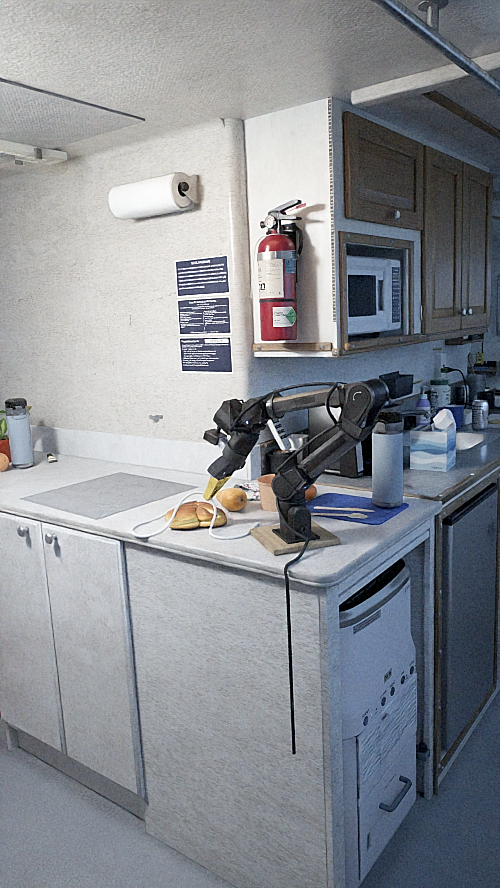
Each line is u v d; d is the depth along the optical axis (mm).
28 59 1438
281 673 1467
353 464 2070
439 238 2412
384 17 1314
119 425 2463
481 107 1954
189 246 2111
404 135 2160
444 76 1597
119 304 2348
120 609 1738
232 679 1563
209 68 1541
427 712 1904
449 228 2483
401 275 2280
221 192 1999
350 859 1595
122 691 1797
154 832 1860
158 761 1790
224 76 1598
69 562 1836
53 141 2073
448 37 1428
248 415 1522
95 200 2326
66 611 1887
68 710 1974
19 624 2053
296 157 1884
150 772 1820
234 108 1851
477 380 3571
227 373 2110
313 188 1869
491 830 1832
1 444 2528
